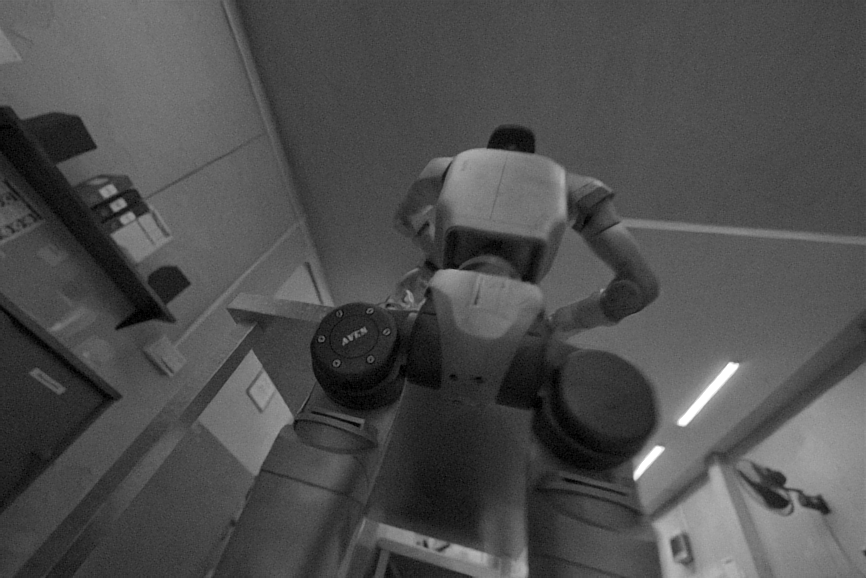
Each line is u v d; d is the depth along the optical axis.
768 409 3.321
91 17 1.449
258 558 0.230
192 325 2.103
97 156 1.530
